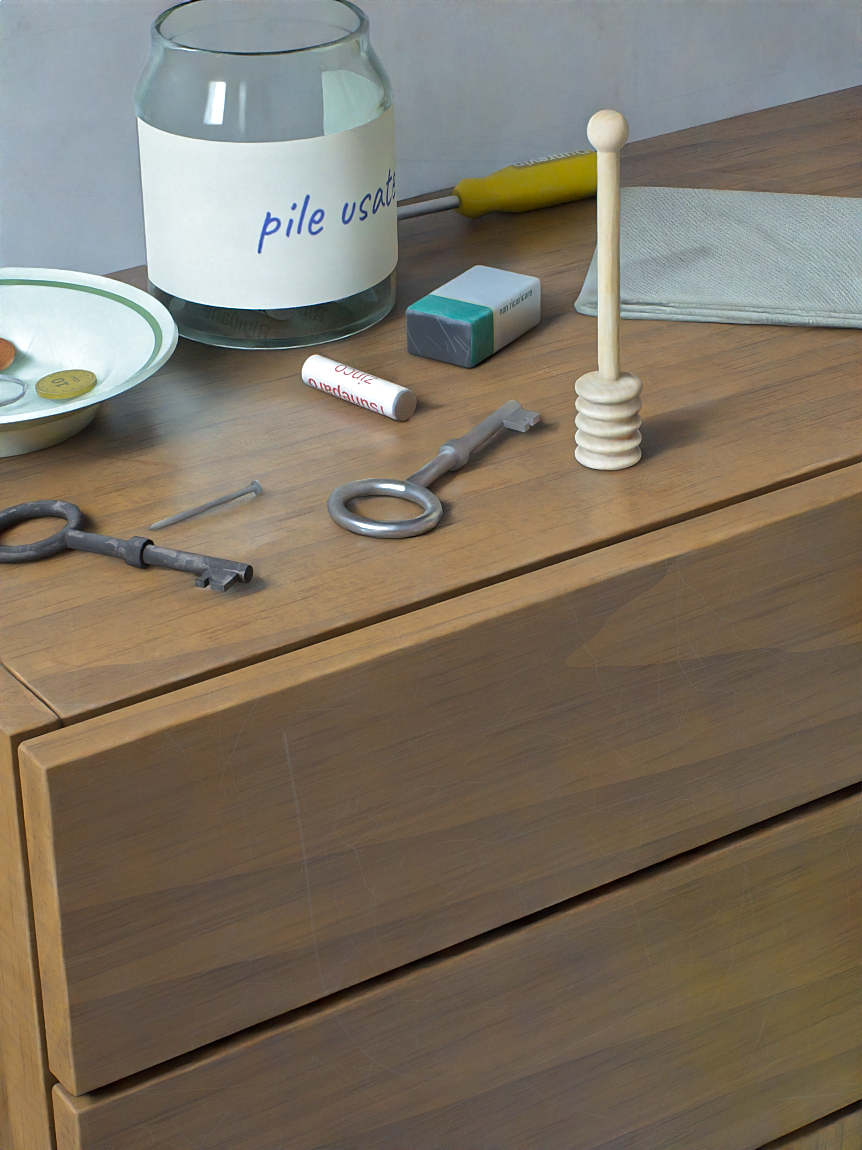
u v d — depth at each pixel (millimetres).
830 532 872
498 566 829
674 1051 924
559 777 847
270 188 939
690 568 844
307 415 923
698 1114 942
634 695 851
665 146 1141
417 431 911
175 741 761
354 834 810
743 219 1051
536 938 868
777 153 1132
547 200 1077
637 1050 913
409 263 1037
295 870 803
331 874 811
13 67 997
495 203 1068
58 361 951
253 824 787
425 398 933
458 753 820
